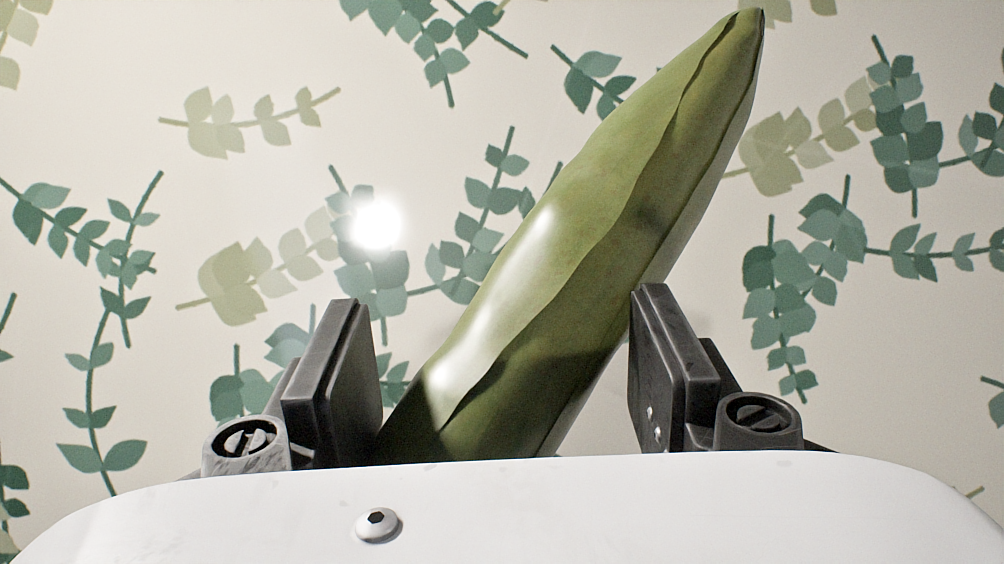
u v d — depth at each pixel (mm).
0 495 356
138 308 350
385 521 63
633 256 145
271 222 349
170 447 357
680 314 126
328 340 123
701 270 358
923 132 356
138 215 346
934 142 357
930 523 62
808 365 365
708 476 68
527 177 351
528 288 140
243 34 341
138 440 356
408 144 348
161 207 346
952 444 371
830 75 352
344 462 117
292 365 132
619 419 364
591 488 67
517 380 132
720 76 164
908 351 366
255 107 344
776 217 357
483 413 129
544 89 348
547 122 349
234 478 71
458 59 345
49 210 345
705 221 356
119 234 347
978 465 373
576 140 351
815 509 64
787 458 70
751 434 97
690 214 153
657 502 65
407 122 347
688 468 69
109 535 65
